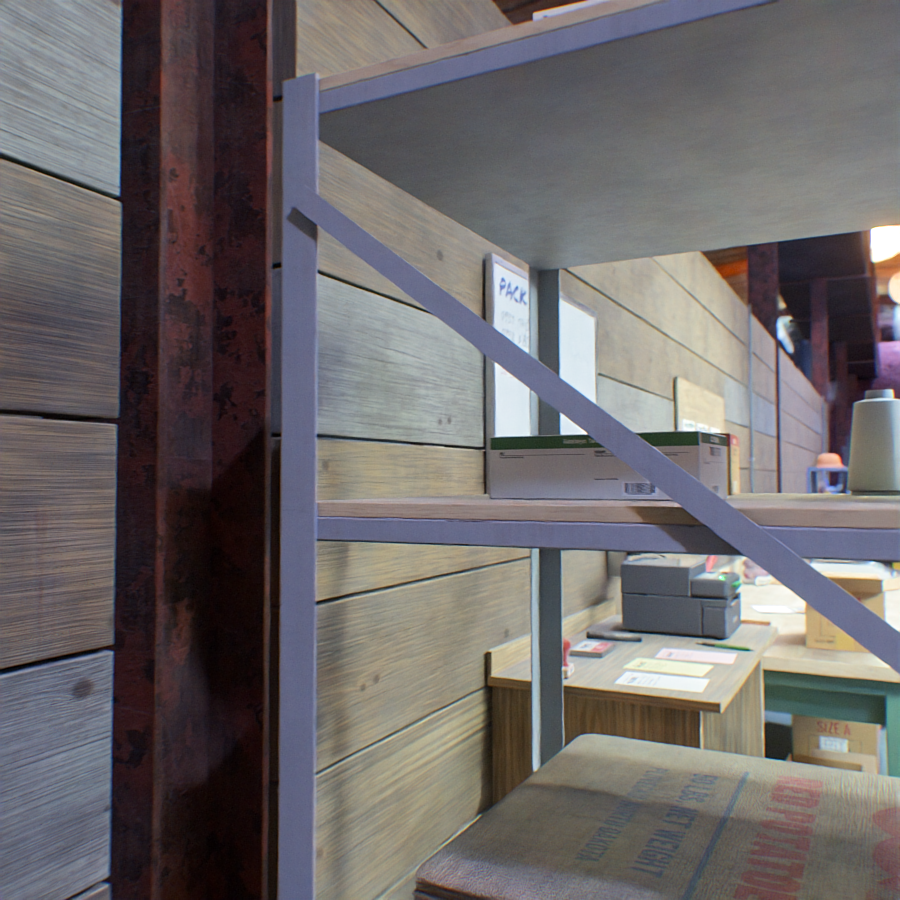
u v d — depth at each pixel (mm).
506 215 992
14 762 806
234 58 1183
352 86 704
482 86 668
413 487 1490
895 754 2356
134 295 992
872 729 3483
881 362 24559
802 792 927
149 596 964
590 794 915
